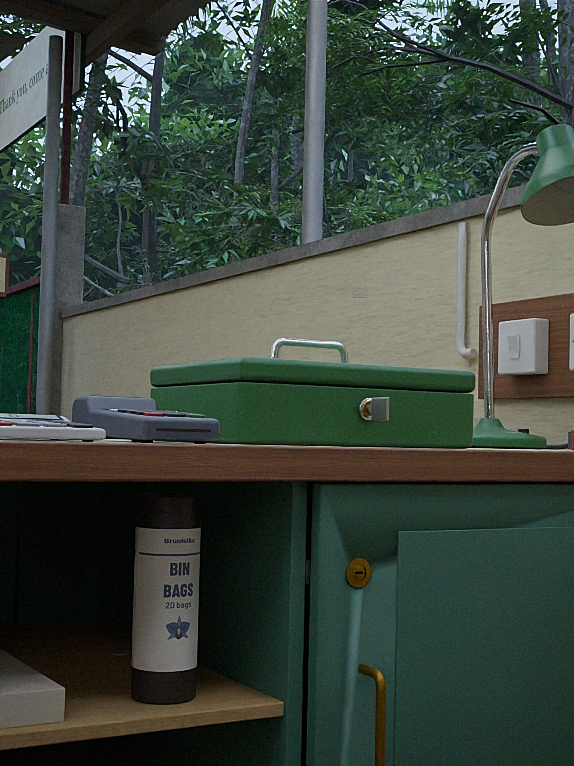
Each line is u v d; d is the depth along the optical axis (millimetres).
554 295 1729
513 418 1818
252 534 1156
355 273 2248
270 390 1109
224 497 1216
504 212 1860
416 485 1142
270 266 2549
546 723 1218
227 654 1193
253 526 1155
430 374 1210
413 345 2065
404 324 2093
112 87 15649
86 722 989
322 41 2523
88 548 1533
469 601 1169
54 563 1508
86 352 3616
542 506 1228
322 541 1082
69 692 1101
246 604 1161
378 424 1173
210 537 1241
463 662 1162
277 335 2516
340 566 1092
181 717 1027
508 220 1851
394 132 31121
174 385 1248
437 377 1215
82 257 3877
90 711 1028
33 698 975
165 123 26471
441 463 1145
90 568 1533
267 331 2558
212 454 1013
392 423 1183
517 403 1811
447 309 1982
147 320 3182
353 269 2255
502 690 1188
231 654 1185
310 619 1089
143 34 3916
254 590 1147
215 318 2798
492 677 1181
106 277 25276
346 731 1090
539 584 1219
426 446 1207
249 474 1032
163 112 29075
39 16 3764
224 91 30047
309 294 2402
